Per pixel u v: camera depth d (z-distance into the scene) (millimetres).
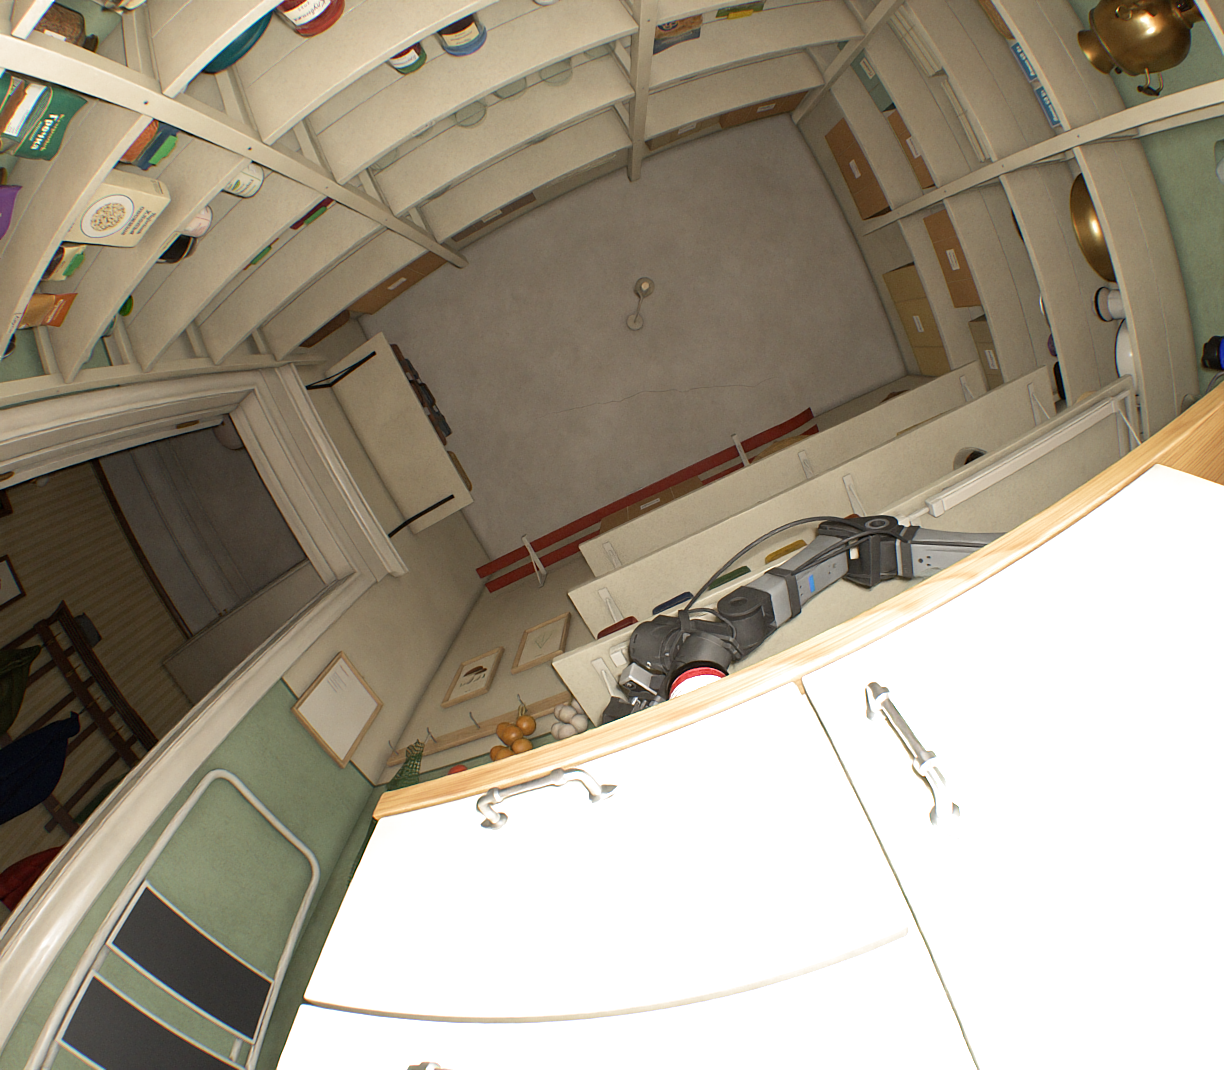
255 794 895
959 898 146
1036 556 299
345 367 1974
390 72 722
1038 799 162
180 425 1233
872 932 155
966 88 803
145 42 245
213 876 663
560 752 380
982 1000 101
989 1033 87
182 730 803
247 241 833
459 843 322
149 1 213
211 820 741
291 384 1664
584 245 2395
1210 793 97
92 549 2011
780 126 2147
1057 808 151
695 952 184
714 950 181
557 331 2549
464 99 763
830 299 2491
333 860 998
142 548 2433
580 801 319
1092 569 253
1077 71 524
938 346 1728
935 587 338
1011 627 262
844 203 2237
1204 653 147
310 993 205
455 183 1382
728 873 220
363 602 1682
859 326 2538
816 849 209
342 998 200
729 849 234
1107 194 635
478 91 758
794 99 1385
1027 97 784
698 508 1632
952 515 914
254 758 948
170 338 892
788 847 219
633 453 2778
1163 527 231
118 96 240
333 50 494
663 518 1642
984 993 103
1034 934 111
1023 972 101
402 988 204
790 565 664
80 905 342
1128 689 171
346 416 2048
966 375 1479
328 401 1941
